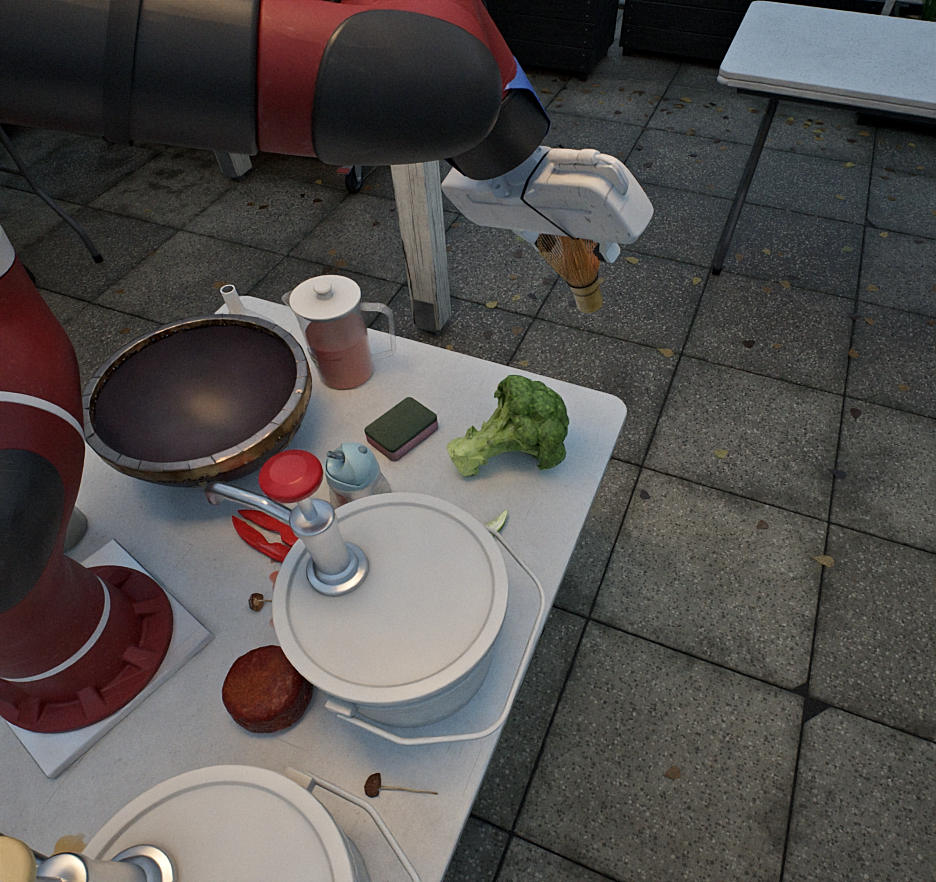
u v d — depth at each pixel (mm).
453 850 655
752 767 1344
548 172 522
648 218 529
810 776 1331
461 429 995
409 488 929
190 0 282
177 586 839
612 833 1275
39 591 565
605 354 2112
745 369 2062
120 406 913
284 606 618
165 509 913
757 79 1765
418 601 623
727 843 1260
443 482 935
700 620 1546
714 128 3043
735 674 1465
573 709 1424
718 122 3079
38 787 692
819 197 2666
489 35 435
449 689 598
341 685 571
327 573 615
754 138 2978
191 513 909
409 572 642
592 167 489
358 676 579
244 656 723
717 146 2938
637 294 2298
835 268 2372
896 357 2082
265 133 327
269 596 828
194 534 887
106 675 726
